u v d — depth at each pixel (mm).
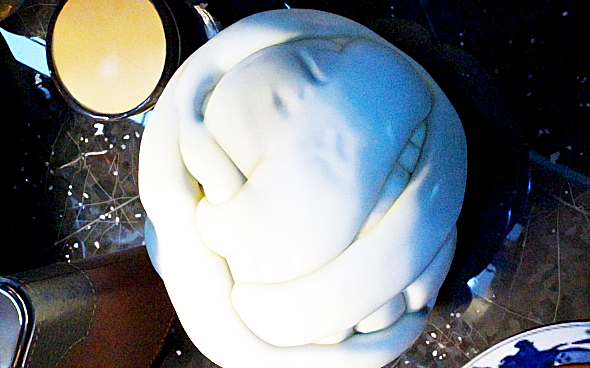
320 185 401
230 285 417
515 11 457
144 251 495
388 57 422
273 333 418
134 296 475
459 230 471
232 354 426
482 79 463
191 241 419
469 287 471
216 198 412
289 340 419
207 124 417
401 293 428
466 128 467
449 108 434
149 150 427
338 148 402
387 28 476
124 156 524
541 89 455
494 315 469
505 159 462
